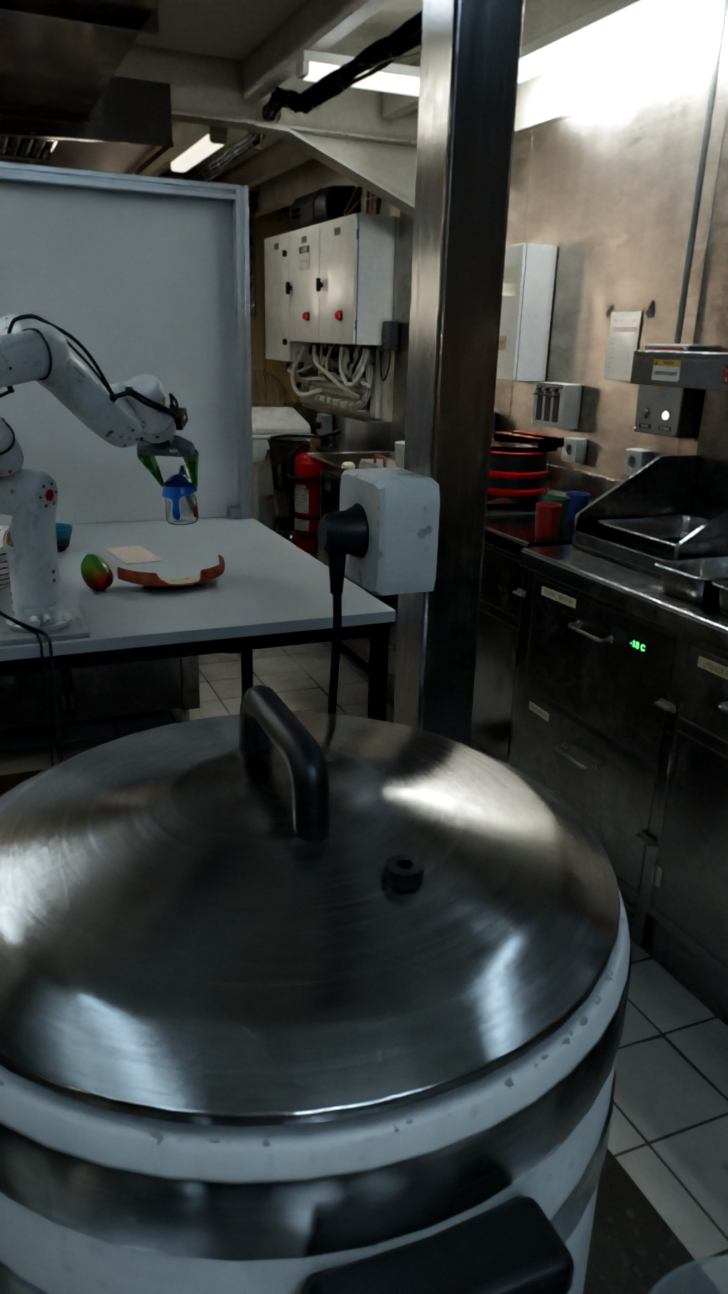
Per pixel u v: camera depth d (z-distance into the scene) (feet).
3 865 1.421
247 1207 1.068
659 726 6.734
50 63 8.143
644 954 7.397
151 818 1.471
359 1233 1.106
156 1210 1.079
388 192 13.061
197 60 11.790
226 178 20.232
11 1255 1.215
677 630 6.331
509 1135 1.165
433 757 1.776
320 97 9.784
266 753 1.675
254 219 20.513
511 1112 1.161
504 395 11.976
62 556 8.077
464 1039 1.156
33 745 10.766
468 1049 1.149
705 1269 4.914
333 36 9.444
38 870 1.392
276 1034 1.119
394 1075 1.107
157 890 1.316
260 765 1.624
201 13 10.298
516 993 1.226
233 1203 1.065
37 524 5.746
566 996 1.256
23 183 8.331
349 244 14.418
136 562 7.906
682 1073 6.210
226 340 9.459
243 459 9.788
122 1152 1.073
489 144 1.956
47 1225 1.152
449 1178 1.130
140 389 6.024
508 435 9.897
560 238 10.540
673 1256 1.836
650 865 6.999
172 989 1.166
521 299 10.626
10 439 5.438
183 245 9.016
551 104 10.462
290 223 16.884
